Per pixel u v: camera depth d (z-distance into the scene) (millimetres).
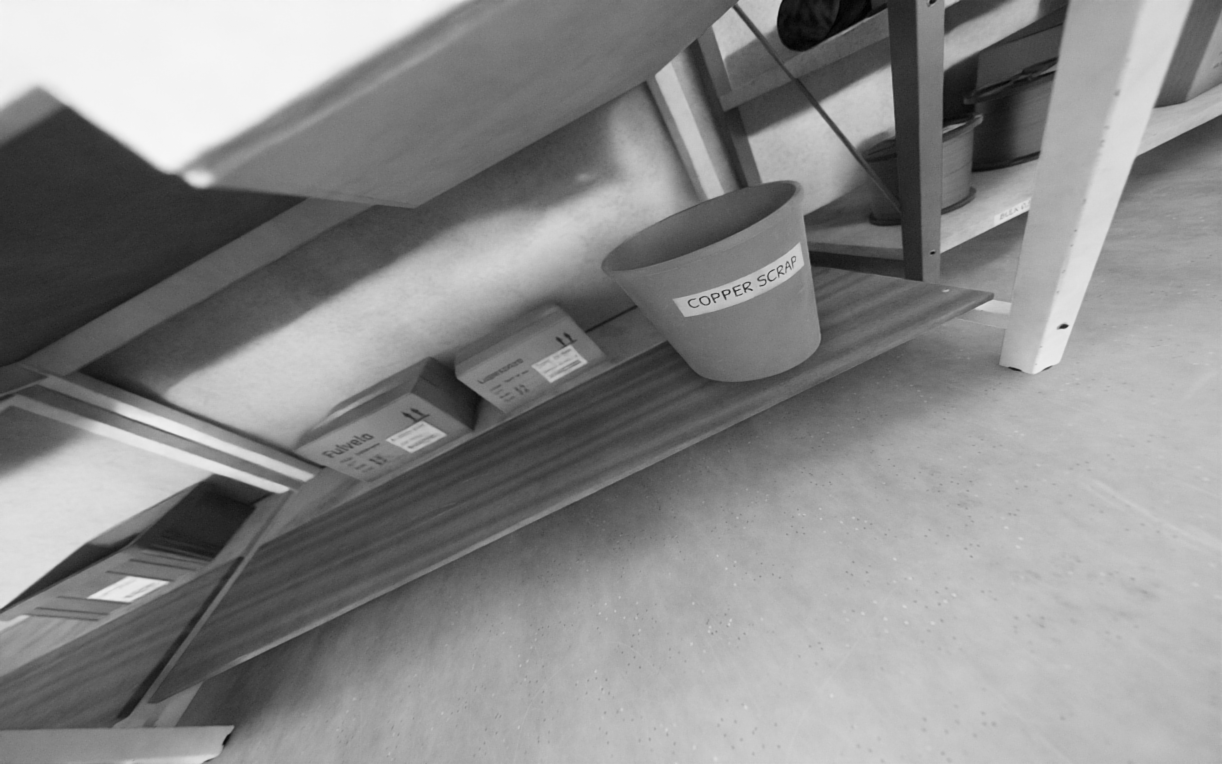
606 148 760
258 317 787
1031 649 295
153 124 135
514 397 778
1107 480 358
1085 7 242
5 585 1036
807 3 603
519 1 152
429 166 354
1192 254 513
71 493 920
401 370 944
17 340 576
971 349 546
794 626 373
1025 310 420
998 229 747
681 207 873
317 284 777
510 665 467
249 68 133
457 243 797
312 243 731
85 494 931
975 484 404
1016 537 353
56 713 631
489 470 650
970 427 455
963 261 714
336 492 861
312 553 686
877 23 423
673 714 359
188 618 693
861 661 332
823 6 625
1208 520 309
